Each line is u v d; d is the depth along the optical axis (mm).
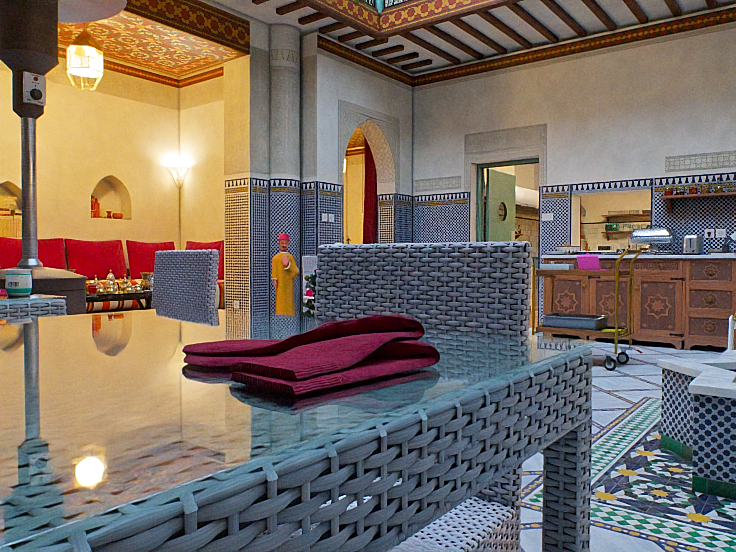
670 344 5991
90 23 6280
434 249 1090
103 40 6774
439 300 1112
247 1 5870
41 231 6758
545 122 6934
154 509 246
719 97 5852
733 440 2098
